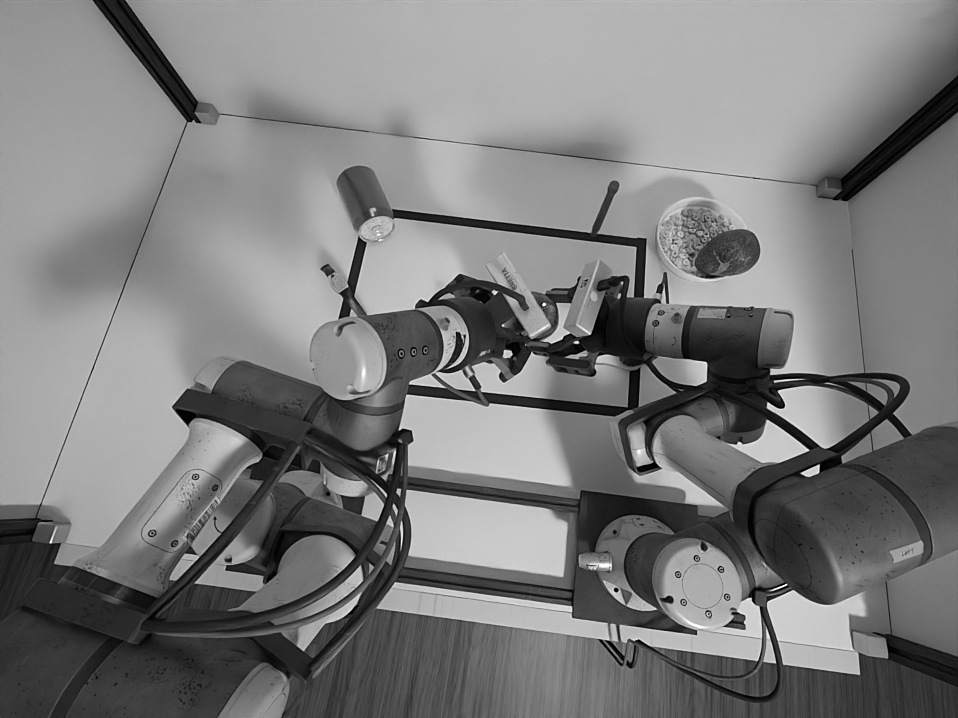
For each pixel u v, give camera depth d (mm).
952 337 642
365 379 330
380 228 804
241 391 385
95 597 283
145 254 822
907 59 642
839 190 857
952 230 662
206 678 272
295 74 797
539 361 781
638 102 763
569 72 727
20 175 616
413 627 1461
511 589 667
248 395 385
